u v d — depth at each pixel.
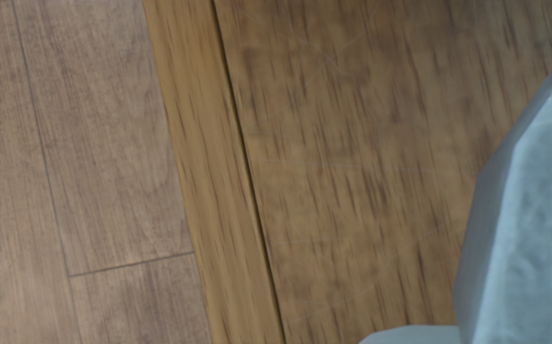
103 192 1.310
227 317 0.315
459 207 0.291
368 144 0.299
